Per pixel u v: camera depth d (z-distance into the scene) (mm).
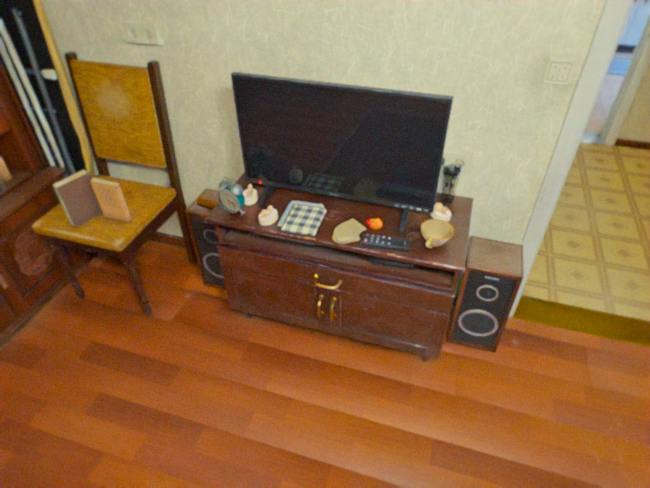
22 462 1658
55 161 2344
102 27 1845
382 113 1466
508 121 1592
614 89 4099
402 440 1703
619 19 1307
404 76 1604
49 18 1894
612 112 3276
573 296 2234
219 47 1746
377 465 1636
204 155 2101
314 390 1864
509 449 1674
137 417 1784
